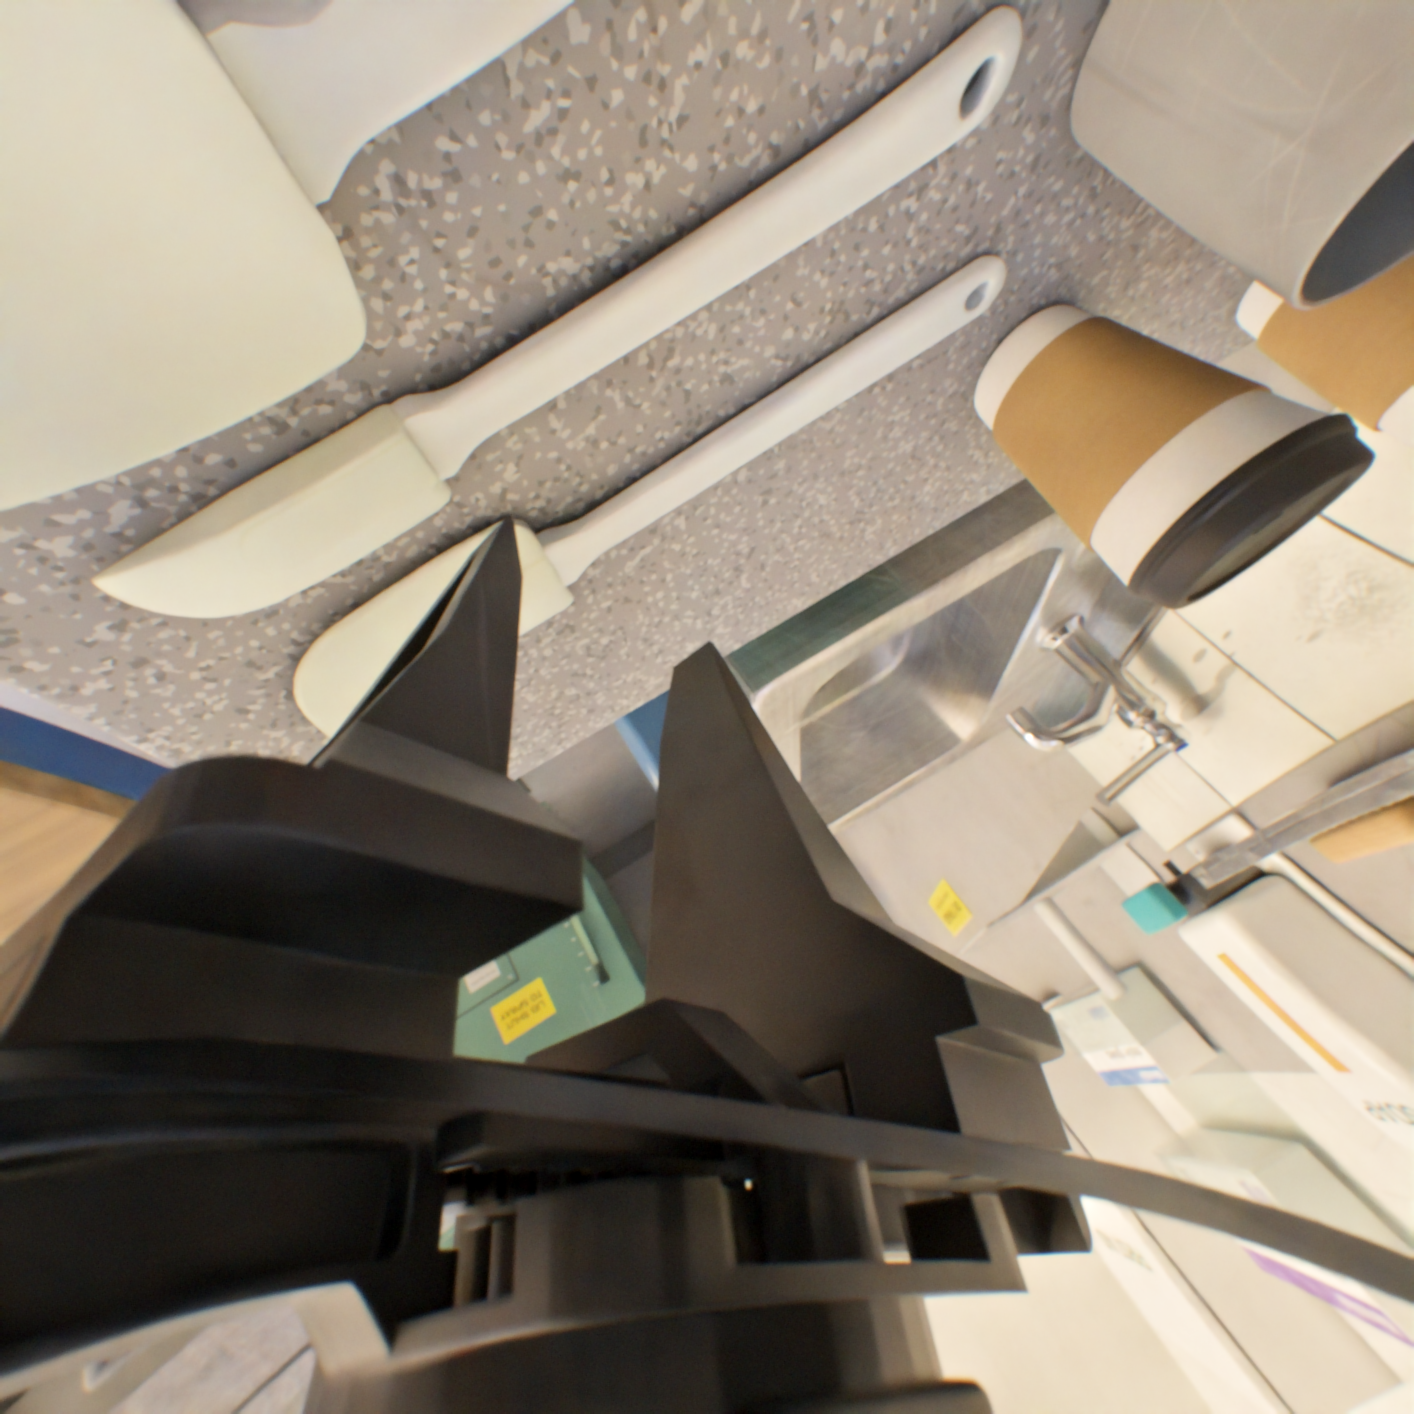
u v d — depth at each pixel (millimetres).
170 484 179
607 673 327
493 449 215
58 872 337
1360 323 330
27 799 300
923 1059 103
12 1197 58
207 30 127
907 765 940
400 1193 70
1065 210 261
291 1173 68
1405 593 541
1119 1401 2206
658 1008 89
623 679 337
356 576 224
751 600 342
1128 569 270
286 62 132
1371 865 693
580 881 64
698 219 195
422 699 83
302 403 180
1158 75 210
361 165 153
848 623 553
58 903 60
